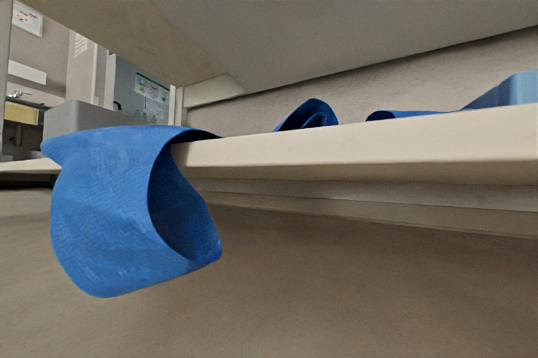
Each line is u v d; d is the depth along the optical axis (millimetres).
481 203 425
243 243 311
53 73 1662
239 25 393
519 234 394
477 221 426
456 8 343
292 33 411
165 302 158
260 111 717
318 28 396
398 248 306
